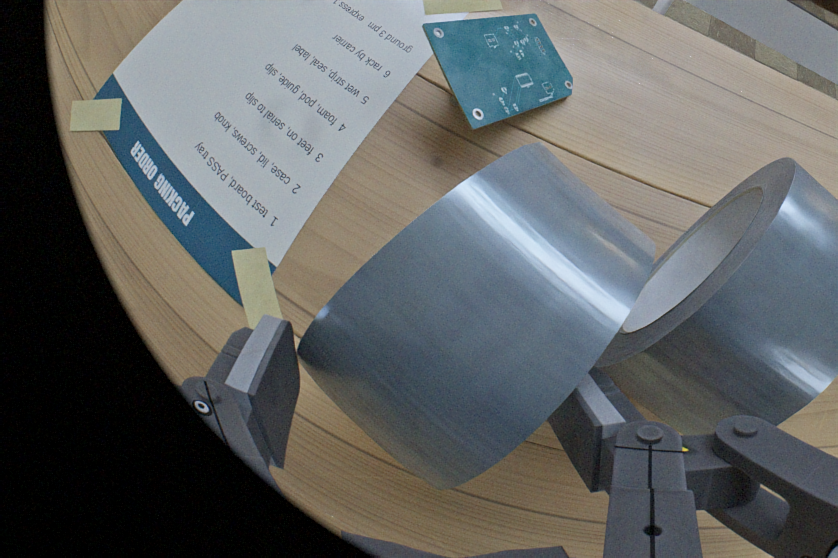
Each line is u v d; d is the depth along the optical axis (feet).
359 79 0.602
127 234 0.181
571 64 0.856
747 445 0.174
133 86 0.311
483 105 0.608
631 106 0.855
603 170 0.727
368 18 0.683
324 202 0.450
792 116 1.054
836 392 0.569
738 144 0.912
